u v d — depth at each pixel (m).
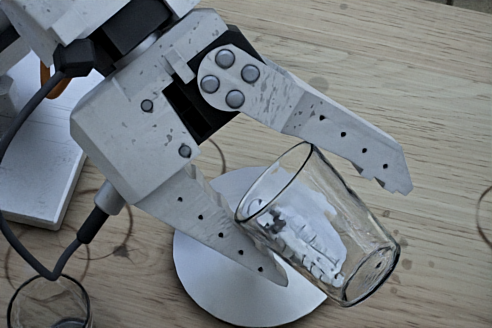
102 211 0.348
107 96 0.324
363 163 0.344
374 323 0.499
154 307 0.508
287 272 0.498
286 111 0.325
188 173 0.341
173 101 0.335
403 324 0.498
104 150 0.328
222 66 0.320
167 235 0.528
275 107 0.325
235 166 0.547
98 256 0.523
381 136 0.342
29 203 0.526
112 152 0.328
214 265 0.503
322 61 0.578
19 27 0.330
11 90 0.547
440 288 0.507
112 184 0.337
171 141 0.329
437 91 0.565
